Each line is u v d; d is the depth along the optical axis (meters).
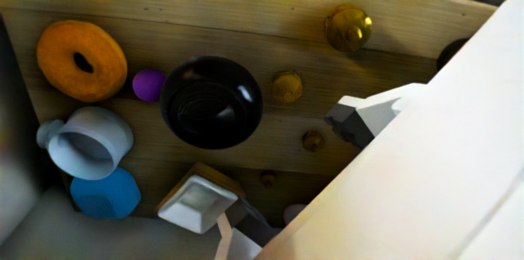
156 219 0.524
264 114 0.393
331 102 0.384
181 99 0.282
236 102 0.286
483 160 0.056
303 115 0.395
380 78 0.363
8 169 0.438
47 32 0.292
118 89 0.340
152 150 0.428
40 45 0.295
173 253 0.472
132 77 0.357
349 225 0.065
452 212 0.052
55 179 0.566
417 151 0.068
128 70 0.351
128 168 0.449
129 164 0.444
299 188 0.481
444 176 0.059
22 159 0.468
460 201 0.053
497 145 0.056
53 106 0.379
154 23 0.318
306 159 0.443
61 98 0.372
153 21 0.317
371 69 0.356
